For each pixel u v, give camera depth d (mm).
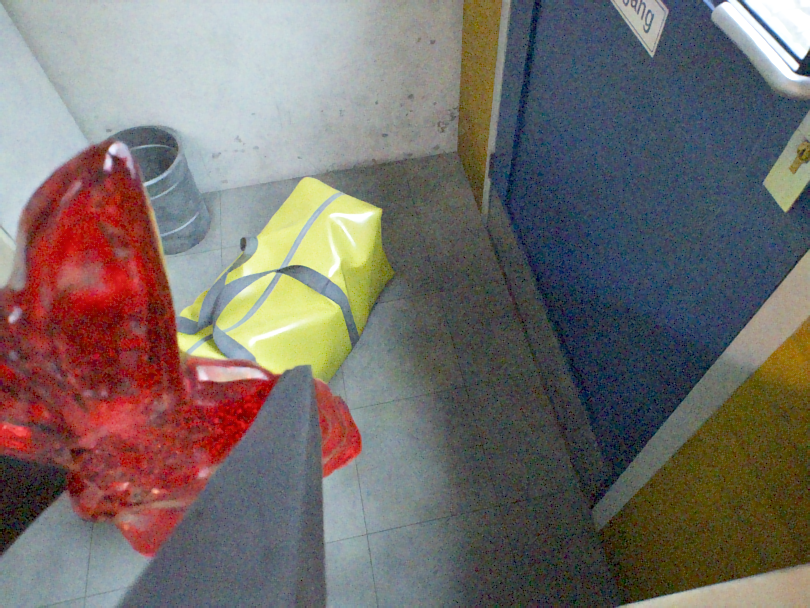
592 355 1153
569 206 1129
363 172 1926
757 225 608
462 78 1712
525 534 1279
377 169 1931
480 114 1587
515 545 1267
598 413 1179
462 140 1859
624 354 1008
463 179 1891
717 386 725
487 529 1288
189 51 1513
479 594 1217
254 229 1803
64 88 1529
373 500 1331
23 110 1342
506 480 1346
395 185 1887
